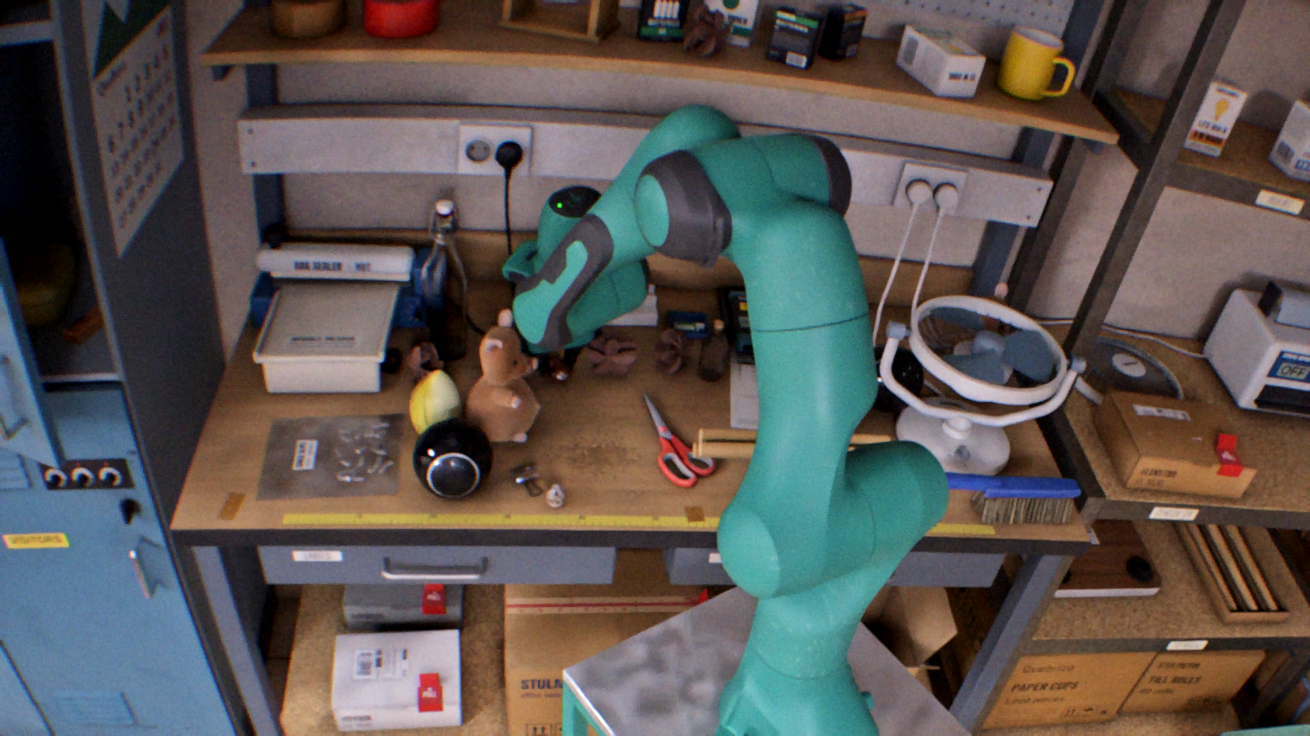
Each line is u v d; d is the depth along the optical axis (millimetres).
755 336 929
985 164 1640
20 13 836
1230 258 1995
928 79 1376
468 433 1285
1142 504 1705
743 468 1508
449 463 1269
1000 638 1795
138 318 1205
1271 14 1572
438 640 1873
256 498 1245
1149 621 2054
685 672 1275
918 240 1837
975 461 1614
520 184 1577
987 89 1443
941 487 1047
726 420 1569
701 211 880
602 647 1765
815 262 880
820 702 1161
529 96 1462
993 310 1608
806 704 1155
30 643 1463
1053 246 1902
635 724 1208
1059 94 1430
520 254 1344
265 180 1381
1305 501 1837
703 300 1765
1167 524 2274
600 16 1221
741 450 1402
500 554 1414
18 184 1254
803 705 1154
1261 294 1974
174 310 1350
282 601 2144
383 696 1764
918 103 1361
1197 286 2038
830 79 1320
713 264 919
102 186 1015
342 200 1506
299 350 1341
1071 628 1985
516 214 1618
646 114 1536
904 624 2058
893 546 1030
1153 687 2320
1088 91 1611
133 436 1235
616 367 1563
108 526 1335
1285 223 1945
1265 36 1606
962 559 1635
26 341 923
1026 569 1699
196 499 1216
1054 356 1569
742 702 1180
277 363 1335
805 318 894
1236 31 1593
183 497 1212
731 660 1304
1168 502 1718
